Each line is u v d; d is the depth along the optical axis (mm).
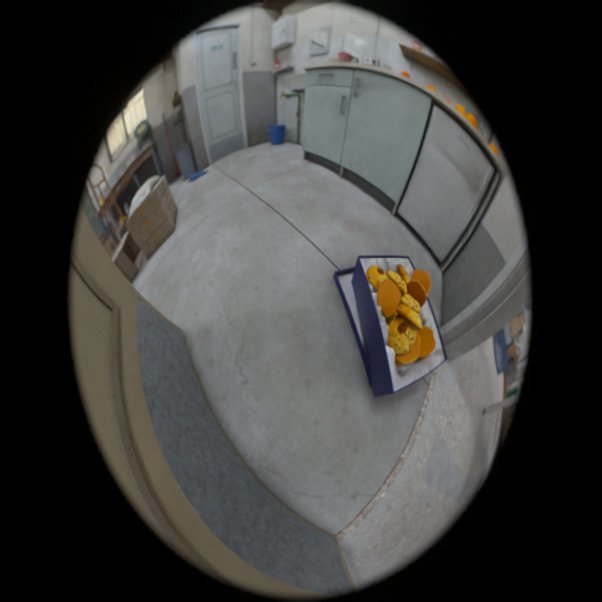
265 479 232
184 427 152
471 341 222
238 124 1184
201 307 435
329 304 465
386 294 324
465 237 337
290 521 138
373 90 307
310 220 650
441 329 406
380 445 271
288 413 324
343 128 654
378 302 333
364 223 683
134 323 134
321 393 350
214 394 322
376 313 313
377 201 844
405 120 309
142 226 397
